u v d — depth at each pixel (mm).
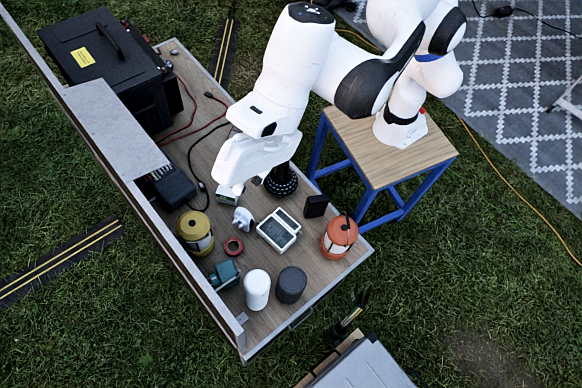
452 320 1815
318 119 2283
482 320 1817
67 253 1760
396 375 1065
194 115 1292
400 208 1929
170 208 1104
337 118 1475
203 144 1243
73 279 1721
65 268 1734
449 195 2137
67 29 1089
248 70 2402
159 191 1091
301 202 1183
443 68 1082
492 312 1846
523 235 2052
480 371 1720
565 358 1787
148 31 2474
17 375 1522
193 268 715
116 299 1699
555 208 2170
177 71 1373
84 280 1720
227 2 2671
